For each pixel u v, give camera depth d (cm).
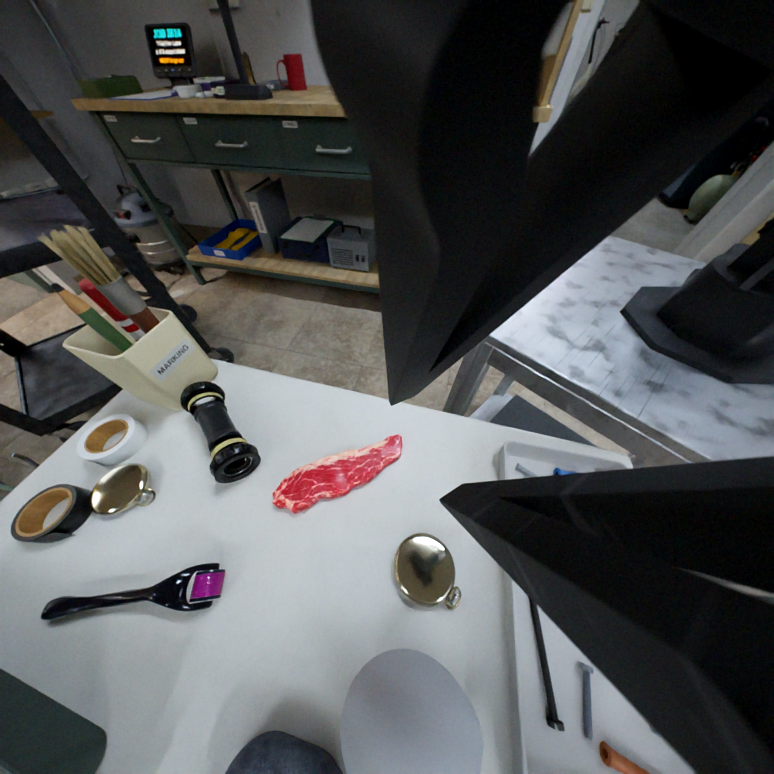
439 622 19.1
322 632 18.9
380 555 21.7
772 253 28.8
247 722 16.4
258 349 139.5
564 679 17.0
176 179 189.3
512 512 5.2
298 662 18.0
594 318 39.0
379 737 12.3
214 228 211.9
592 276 45.9
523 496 5.7
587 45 111.6
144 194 135.2
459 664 17.8
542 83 79.7
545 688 16.5
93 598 19.0
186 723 16.5
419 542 21.1
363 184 158.7
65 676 17.8
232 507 24.1
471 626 19.0
